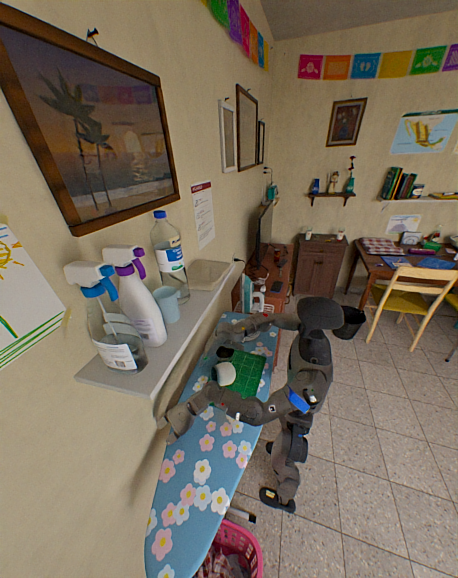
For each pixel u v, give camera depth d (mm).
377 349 2180
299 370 699
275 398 642
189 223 886
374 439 1530
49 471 464
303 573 1080
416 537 1170
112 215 503
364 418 1642
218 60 980
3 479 389
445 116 1978
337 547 1143
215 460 716
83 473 546
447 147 2074
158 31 612
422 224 2426
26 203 366
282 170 2492
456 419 1638
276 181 2565
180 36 706
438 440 1527
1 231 340
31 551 454
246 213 1804
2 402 371
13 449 396
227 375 880
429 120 2013
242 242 1794
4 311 355
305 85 2097
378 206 2437
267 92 2003
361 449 1482
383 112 2058
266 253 2223
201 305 681
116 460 652
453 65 1815
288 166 2457
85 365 503
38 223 384
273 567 1096
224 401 650
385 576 1071
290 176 2502
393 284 1870
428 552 1130
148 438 799
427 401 1746
